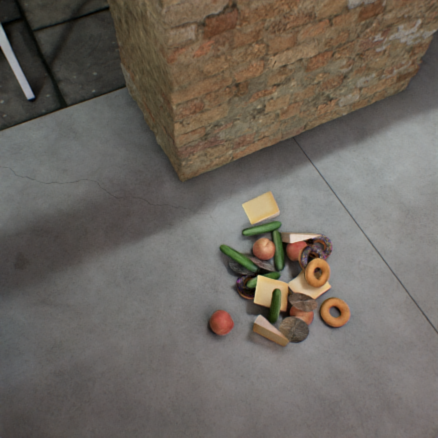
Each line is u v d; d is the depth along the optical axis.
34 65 2.177
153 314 1.610
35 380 1.496
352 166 1.935
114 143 1.965
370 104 2.105
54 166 1.901
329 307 1.608
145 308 1.620
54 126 2.002
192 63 1.355
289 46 1.491
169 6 1.153
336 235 1.776
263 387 1.502
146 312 1.613
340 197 1.860
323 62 1.652
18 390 1.480
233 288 1.663
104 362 1.528
